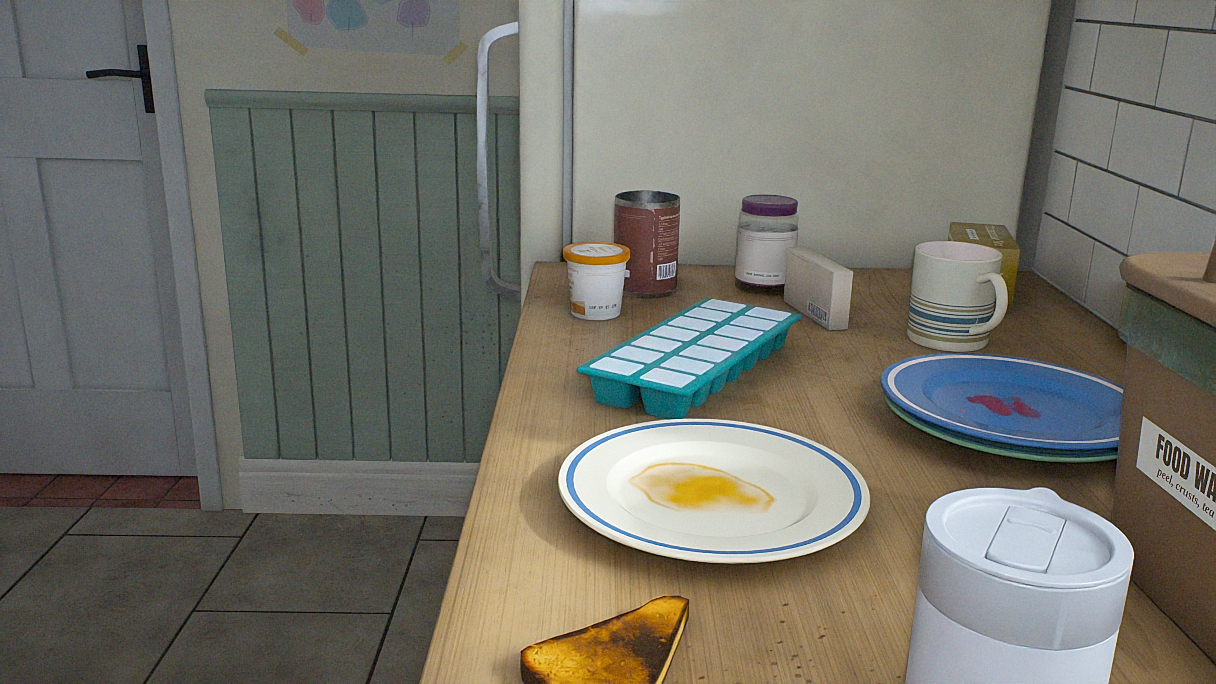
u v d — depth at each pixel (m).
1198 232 0.970
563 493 0.695
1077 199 1.218
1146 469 0.612
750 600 0.614
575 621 0.590
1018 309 1.178
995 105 1.281
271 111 2.289
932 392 0.885
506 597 0.611
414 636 2.119
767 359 1.005
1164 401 0.592
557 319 1.109
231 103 2.278
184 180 2.328
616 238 1.190
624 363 0.891
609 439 0.781
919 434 0.845
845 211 1.323
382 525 2.542
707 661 0.558
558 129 1.293
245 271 2.403
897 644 0.576
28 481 2.726
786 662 0.559
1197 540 0.569
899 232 1.331
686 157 1.301
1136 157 1.086
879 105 1.281
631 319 1.115
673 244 1.184
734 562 0.623
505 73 2.270
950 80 1.272
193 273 2.396
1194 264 0.611
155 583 2.286
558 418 0.860
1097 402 0.863
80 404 2.686
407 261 2.395
